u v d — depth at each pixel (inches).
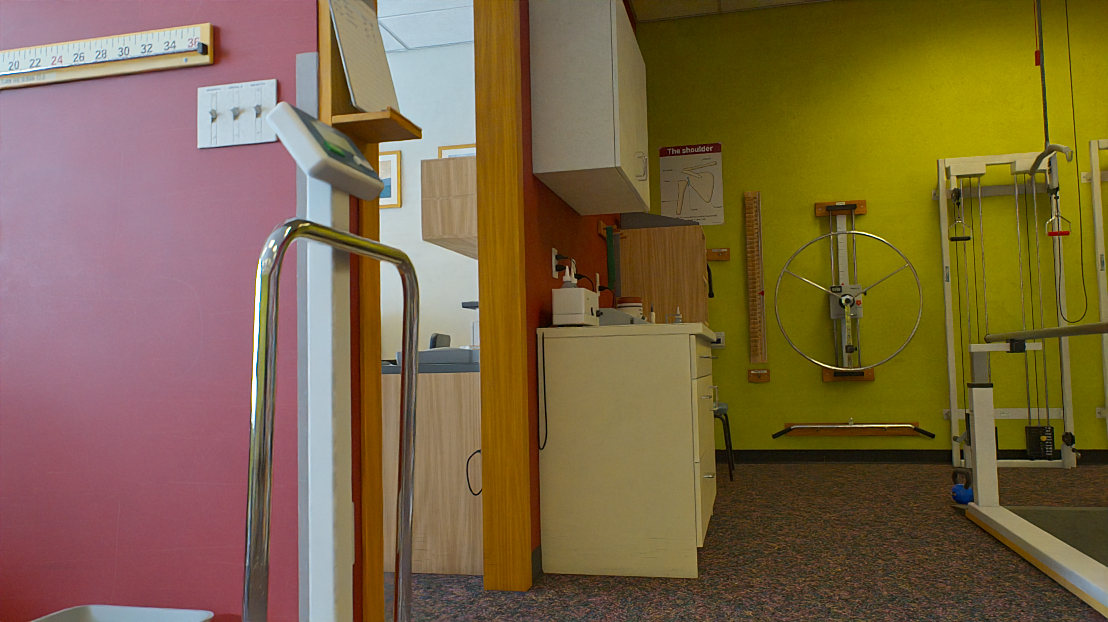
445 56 261.34
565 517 115.20
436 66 261.86
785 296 233.57
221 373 59.82
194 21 61.95
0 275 64.80
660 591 104.73
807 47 235.85
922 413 223.70
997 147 222.95
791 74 236.47
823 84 234.28
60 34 64.72
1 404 64.12
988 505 141.84
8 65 65.01
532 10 120.32
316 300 52.74
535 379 116.54
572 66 118.47
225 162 60.69
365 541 63.30
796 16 237.02
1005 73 223.48
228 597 58.73
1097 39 218.74
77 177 63.62
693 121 242.20
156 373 61.07
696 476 111.46
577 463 115.22
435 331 257.15
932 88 227.54
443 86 260.95
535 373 116.66
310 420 52.40
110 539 61.22
